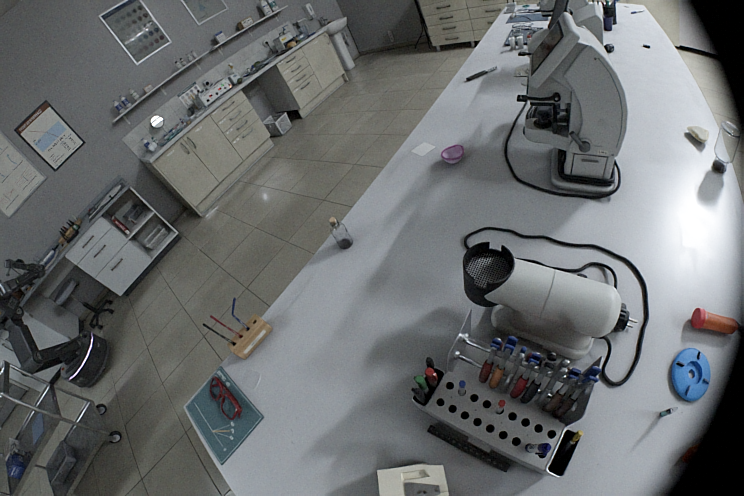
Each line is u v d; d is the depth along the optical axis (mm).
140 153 2996
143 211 2929
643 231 338
